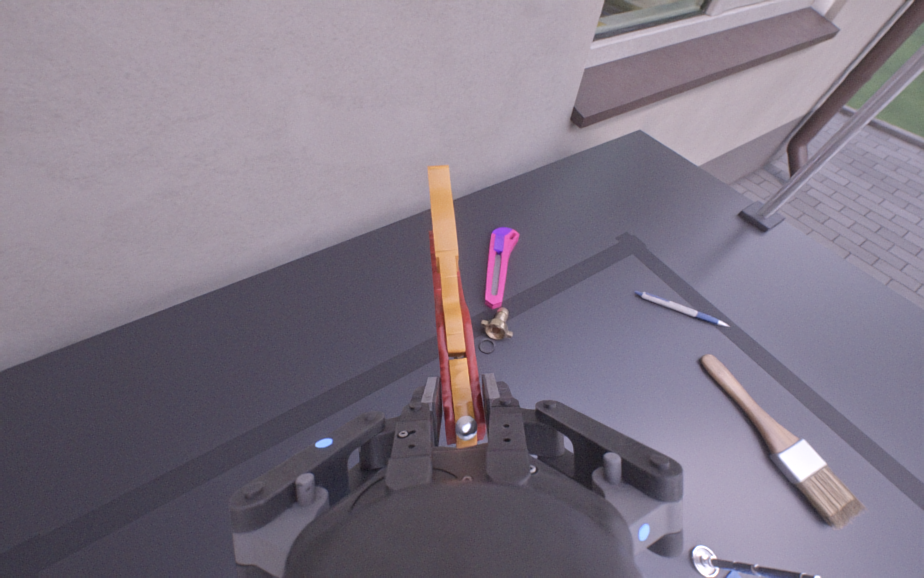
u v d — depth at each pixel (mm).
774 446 411
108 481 373
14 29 311
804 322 533
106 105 378
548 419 132
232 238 572
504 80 642
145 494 368
